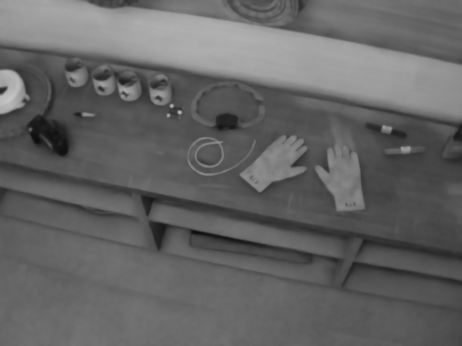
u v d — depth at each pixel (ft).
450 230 6.346
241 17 5.845
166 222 7.517
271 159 6.694
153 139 6.888
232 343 8.243
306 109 7.049
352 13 5.800
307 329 8.318
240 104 7.087
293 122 6.971
